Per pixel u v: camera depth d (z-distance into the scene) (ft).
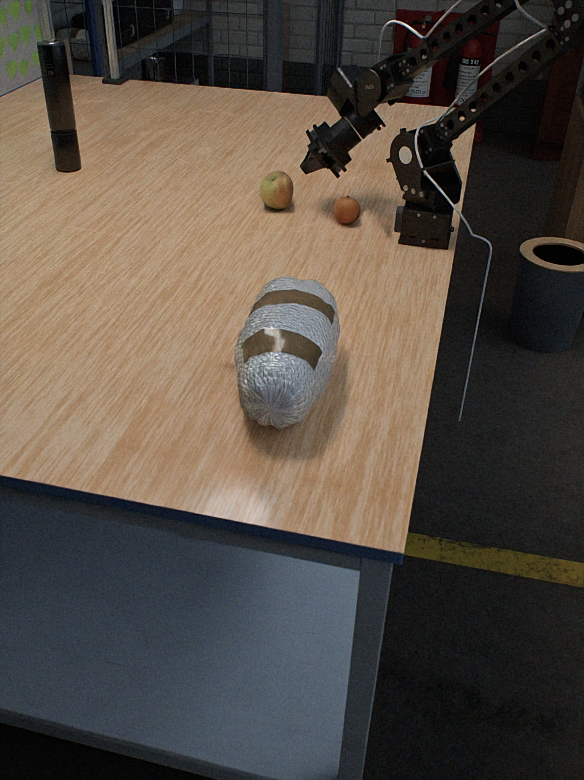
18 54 7.226
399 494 2.811
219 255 4.422
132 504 2.768
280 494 2.798
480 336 8.502
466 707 4.810
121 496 2.773
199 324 3.780
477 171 12.898
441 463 6.723
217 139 6.170
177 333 3.706
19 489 2.926
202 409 3.211
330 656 4.219
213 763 3.718
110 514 2.879
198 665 4.156
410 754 4.552
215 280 4.166
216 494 2.791
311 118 6.703
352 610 4.477
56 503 2.919
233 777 3.745
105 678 4.080
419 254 4.487
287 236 4.657
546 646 5.192
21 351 3.548
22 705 3.943
